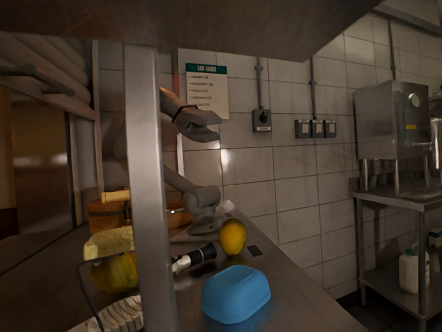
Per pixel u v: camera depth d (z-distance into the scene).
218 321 0.314
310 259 1.472
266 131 1.306
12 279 0.434
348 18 0.169
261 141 1.336
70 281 0.428
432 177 1.959
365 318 1.473
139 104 0.184
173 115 0.680
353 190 1.603
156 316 0.185
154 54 0.190
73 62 0.748
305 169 1.467
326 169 1.541
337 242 1.573
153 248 0.186
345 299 1.589
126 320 0.270
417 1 2.070
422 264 1.140
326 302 0.347
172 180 0.709
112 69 1.003
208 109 1.189
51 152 0.775
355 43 1.687
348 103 1.640
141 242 0.183
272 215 1.358
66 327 0.301
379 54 1.802
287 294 0.374
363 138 1.555
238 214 0.917
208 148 1.200
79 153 0.858
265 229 1.336
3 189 1.255
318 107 1.522
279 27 0.176
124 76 0.179
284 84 1.411
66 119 0.811
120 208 0.553
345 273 1.602
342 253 1.592
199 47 0.199
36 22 0.137
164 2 0.135
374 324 1.412
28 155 0.743
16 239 0.677
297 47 0.214
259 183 1.326
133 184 0.181
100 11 0.135
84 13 0.135
